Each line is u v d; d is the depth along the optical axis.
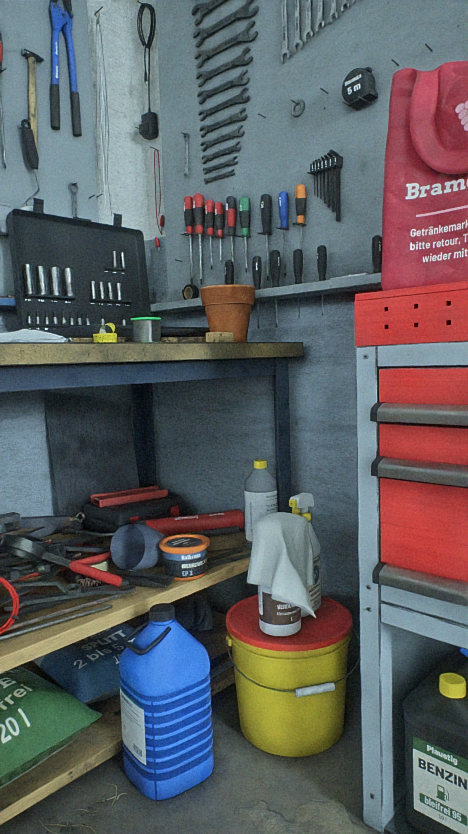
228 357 1.366
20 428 1.734
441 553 0.915
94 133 1.871
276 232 1.604
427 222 0.956
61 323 1.679
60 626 1.152
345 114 1.432
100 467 1.888
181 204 1.846
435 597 0.899
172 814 1.096
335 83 1.443
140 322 1.263
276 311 1.562
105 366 1.168
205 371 1.365
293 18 1.509
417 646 1.173
